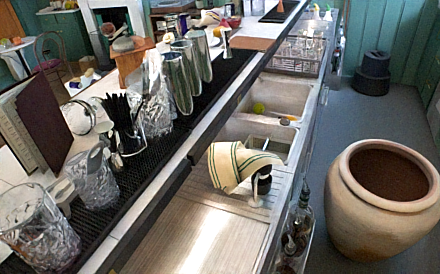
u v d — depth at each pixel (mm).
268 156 792
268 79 1495
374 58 2571
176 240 744
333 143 2207
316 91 1344
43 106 625
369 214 1041
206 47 845
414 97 2647
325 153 2122
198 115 796
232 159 818
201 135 729
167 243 745
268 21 1520
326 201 1273
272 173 931
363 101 2670
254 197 815
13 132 601
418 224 983
